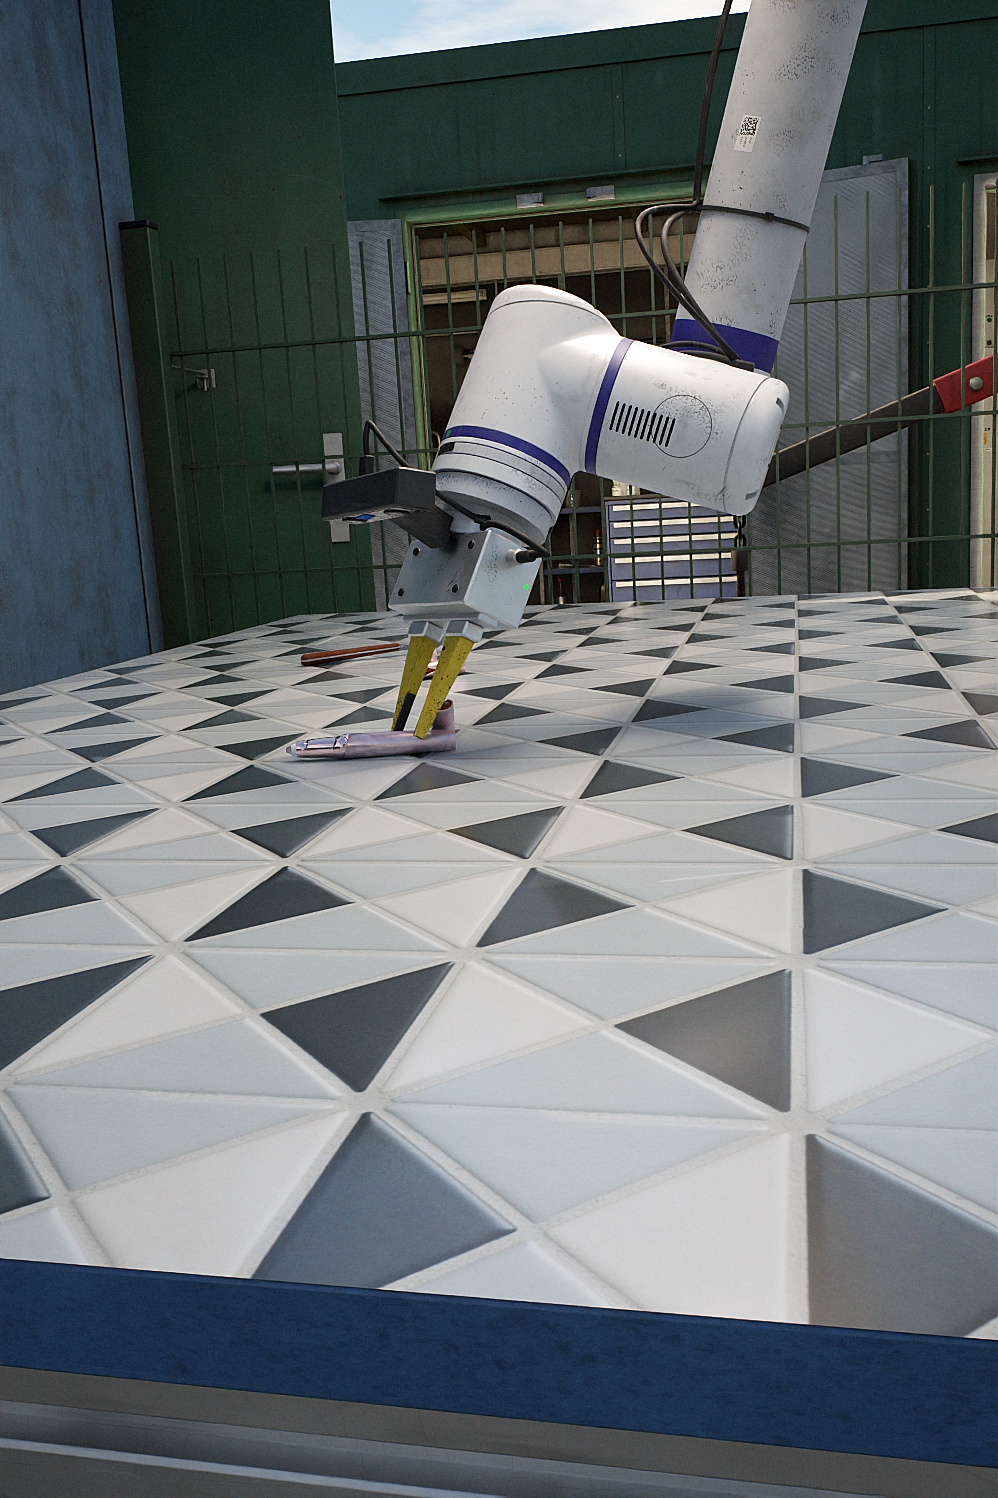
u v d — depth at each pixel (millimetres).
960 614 1660
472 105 5106
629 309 7994
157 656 1736
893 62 4821
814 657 1339
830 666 1268
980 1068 396
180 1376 320
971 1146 351
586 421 924
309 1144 374
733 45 4894
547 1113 384
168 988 505
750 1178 341
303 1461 336
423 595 944
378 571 5402
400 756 944
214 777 908
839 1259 304
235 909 601
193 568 2679
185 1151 374
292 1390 314
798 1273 299
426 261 8090
